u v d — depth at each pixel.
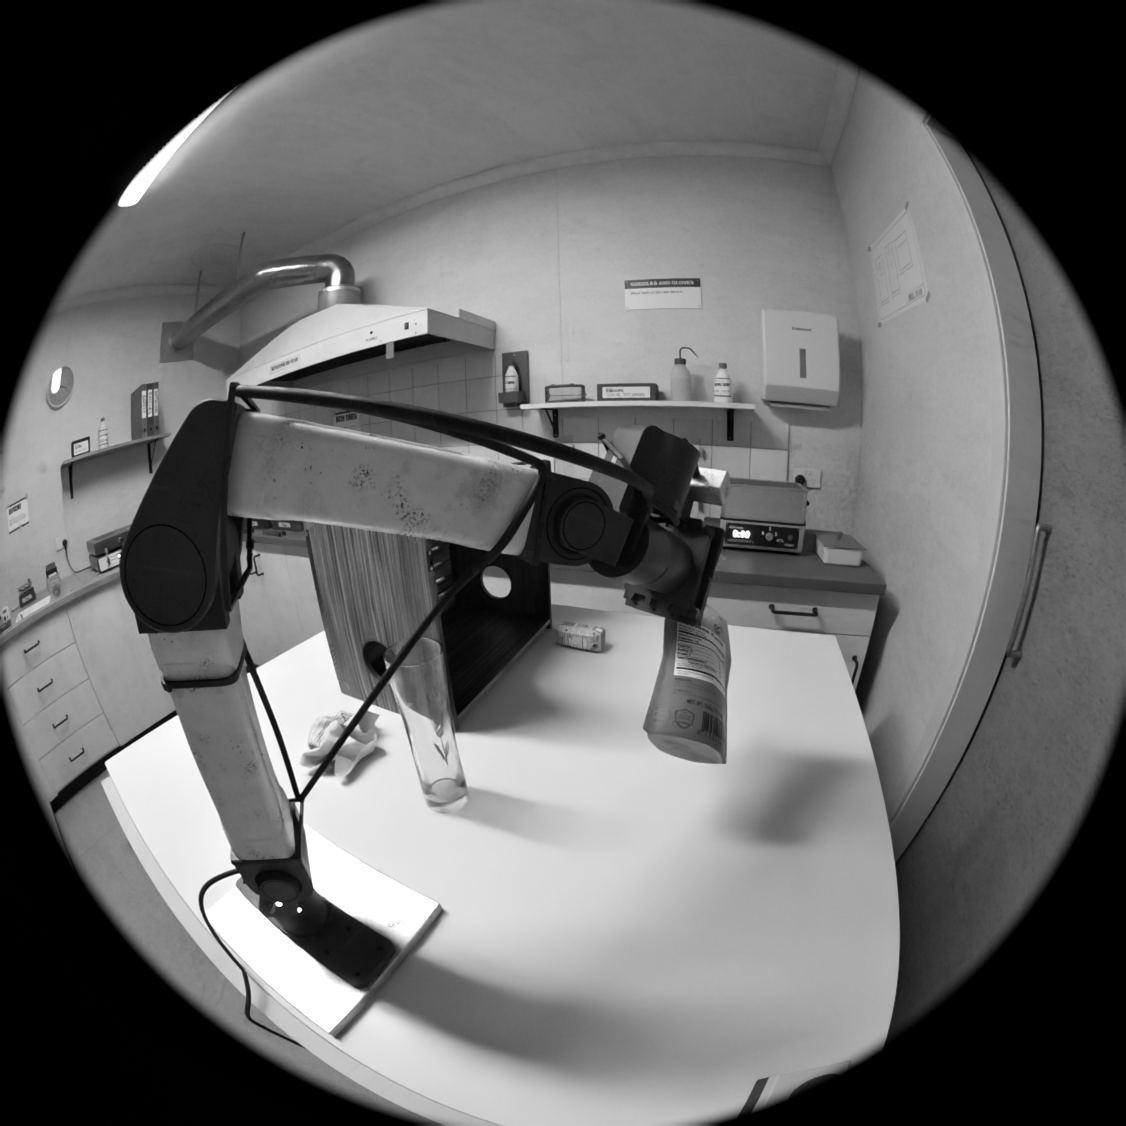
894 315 0.920
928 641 0.816
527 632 0.915
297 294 1.986
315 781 0.295
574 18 0.411
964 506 0.676
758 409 1.504
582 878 0.393
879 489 1.220
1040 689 0.423
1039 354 0.374
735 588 1.160
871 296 1.069
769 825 0.435
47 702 0.758
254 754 0.224
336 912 0.299
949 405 0.703
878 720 1.043
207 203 0.918
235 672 0.210
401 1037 0.187
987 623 0.576
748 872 0.375
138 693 1.384
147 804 0.361
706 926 0.318
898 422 1.027
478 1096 0.129
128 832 0.292
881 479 1.199
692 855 0.411
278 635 1.950
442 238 1.649
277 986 0.190
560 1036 0.209
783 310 1.251
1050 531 0.437
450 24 0.381
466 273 1.677
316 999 0.194
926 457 0.859
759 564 1.170
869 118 0.479
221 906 0.257
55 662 0.866
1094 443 0.256
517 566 0.966
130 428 1.582
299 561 1.711
